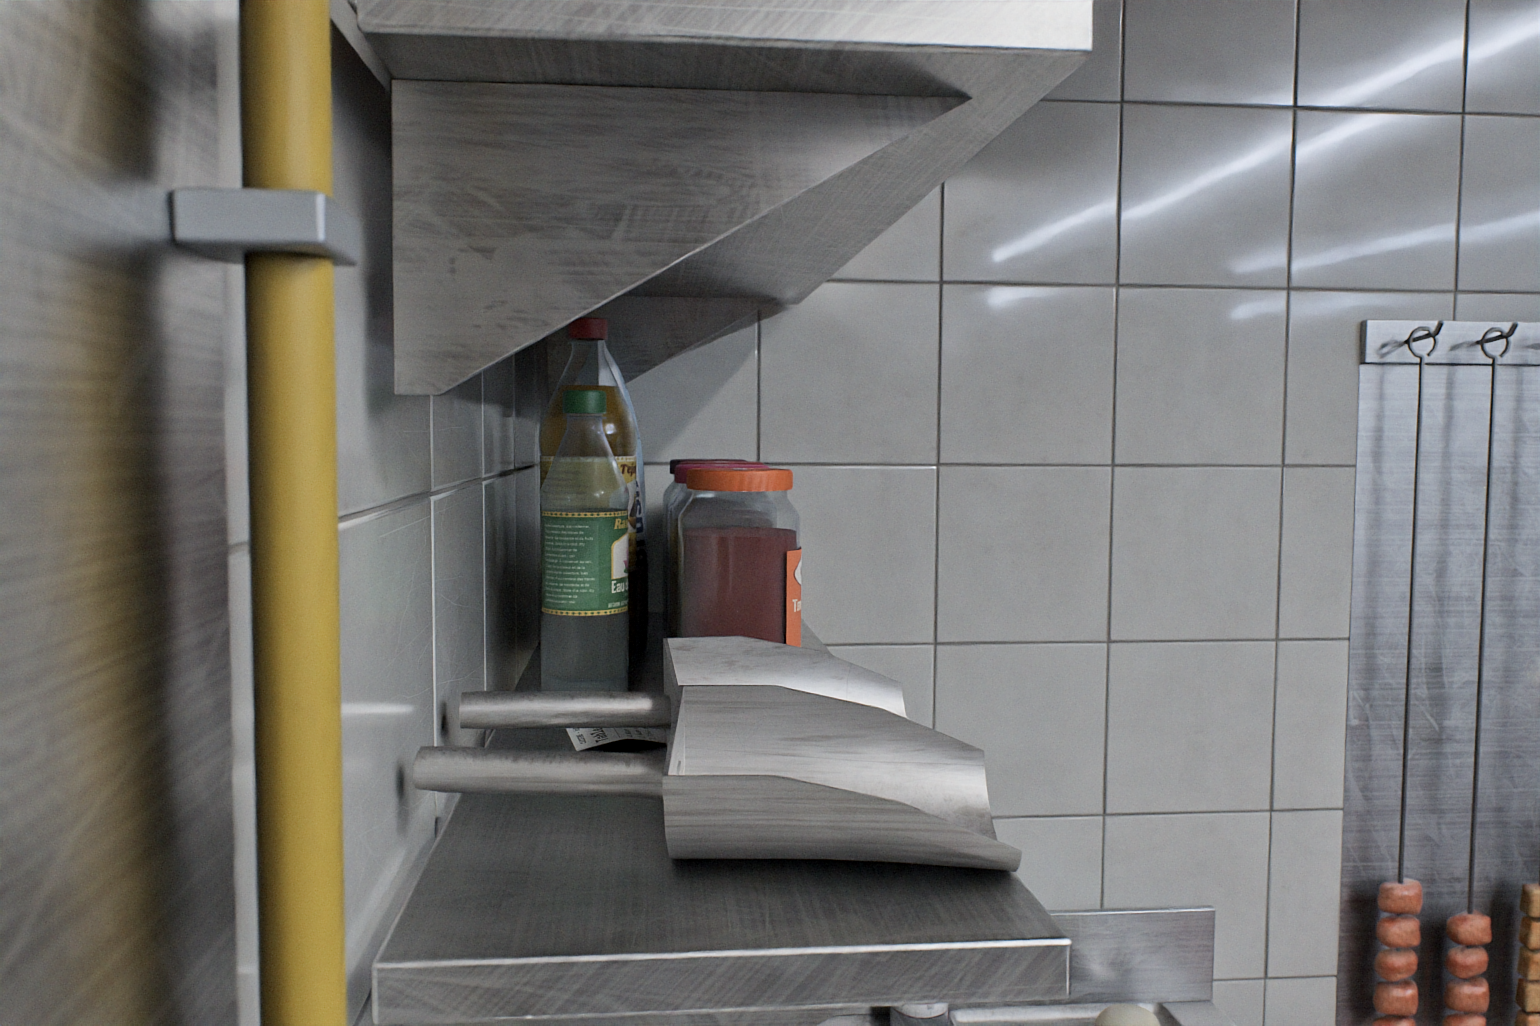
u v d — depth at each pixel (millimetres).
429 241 479
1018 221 1329
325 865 314
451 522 710
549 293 484
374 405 509
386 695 533
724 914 484
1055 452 1350
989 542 1349
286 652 305
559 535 832
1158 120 1337
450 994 441
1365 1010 1428
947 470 1340
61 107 234
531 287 483
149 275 275
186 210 288
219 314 321
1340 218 1364
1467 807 1424
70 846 238
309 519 305
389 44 432
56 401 232
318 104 303
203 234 289
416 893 504
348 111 466
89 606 246
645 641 1066
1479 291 1387
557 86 479
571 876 524
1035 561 1356
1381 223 1369
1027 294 1335
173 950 289
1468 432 1393
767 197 490
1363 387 1378
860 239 858
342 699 456
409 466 584
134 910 267
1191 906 1384
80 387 242
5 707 214
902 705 756
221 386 322
